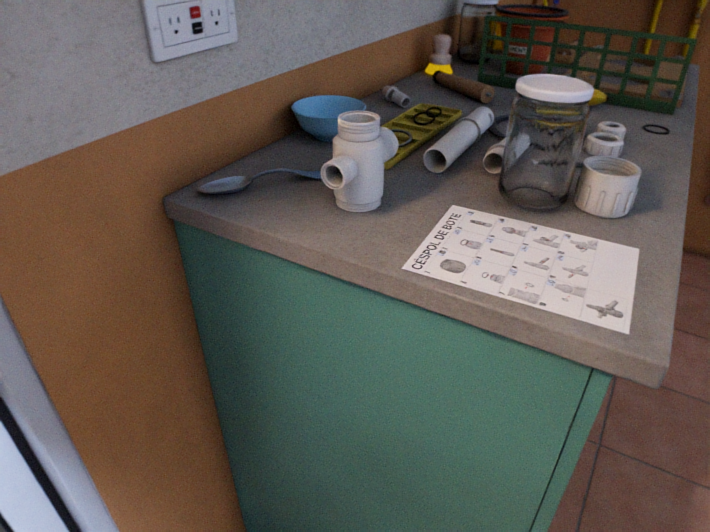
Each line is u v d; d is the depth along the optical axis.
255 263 0.647
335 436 0.751
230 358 0.796
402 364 0.599
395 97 0.980
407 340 0.575
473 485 0.642
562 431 0.524
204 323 0.784
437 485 0.682
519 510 0.621
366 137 0.584
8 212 0.500
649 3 1.882
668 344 0.440
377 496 0.775
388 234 0.590
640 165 0.764
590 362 0.454
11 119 0.476
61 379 0.611
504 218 0.622
